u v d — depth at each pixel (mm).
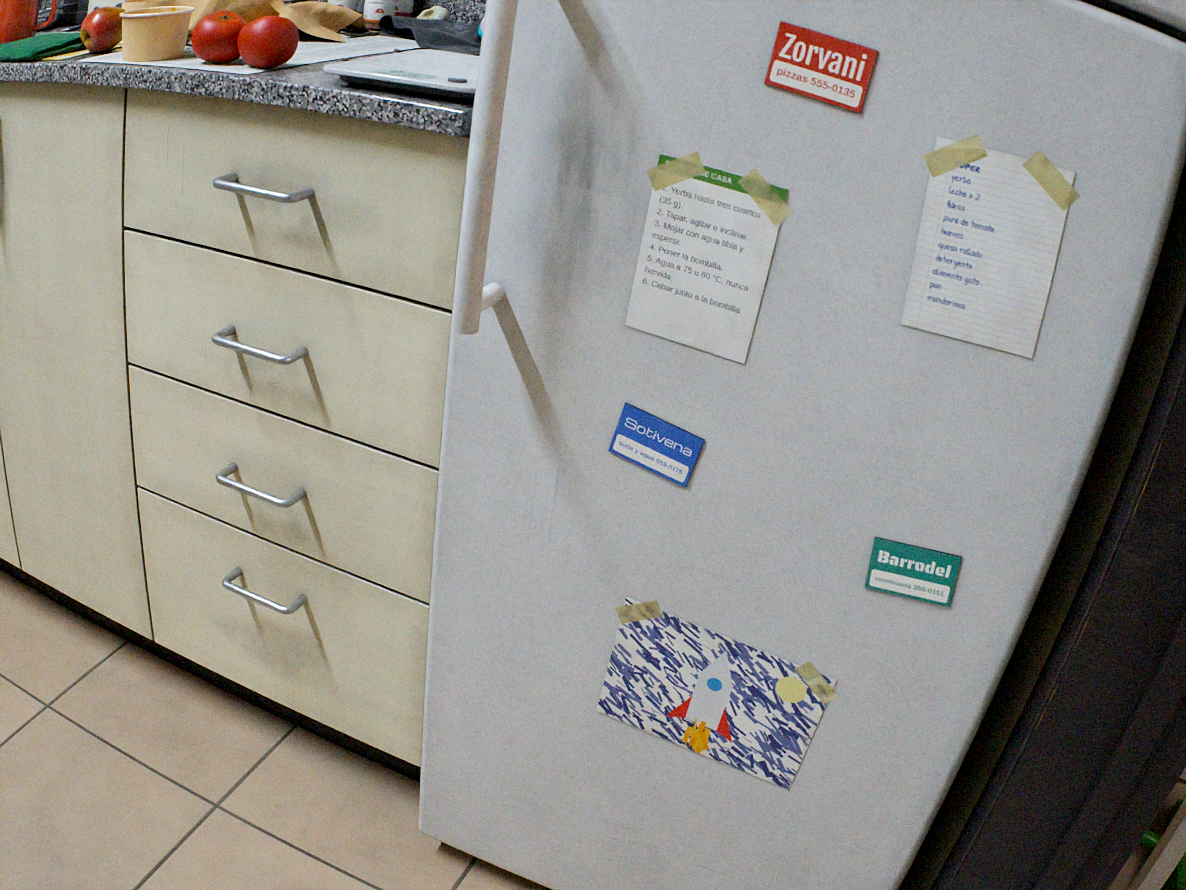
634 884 1157
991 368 763
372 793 1361
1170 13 589
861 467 839
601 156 804
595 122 793
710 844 1085
